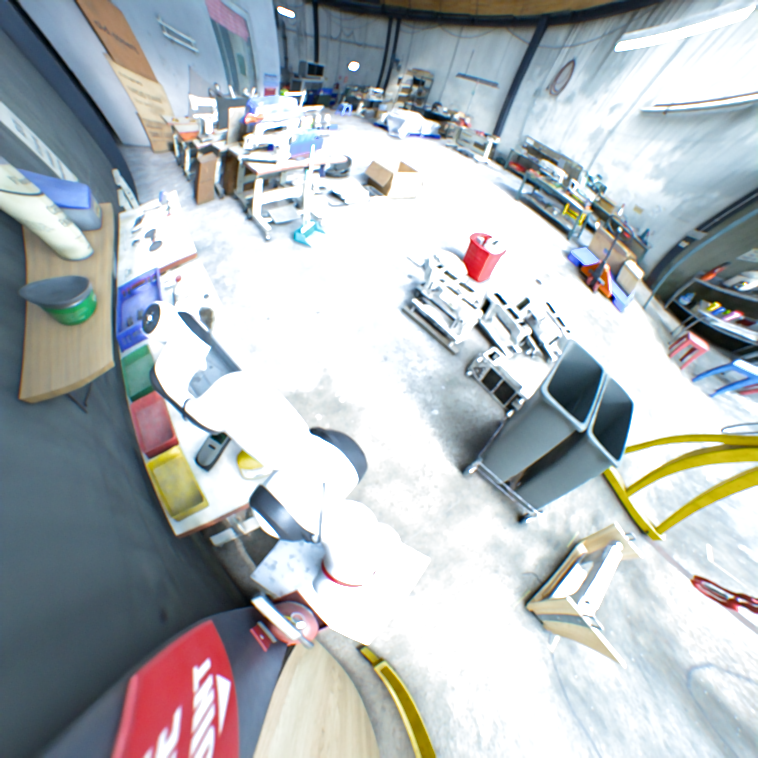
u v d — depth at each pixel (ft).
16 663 0.934
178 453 3.143
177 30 14.234
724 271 13.784
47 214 1.656
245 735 0.900
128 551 1.439
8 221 1.911
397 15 21.768
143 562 1.541
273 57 16.465
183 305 2.628
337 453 1.811
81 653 1.051
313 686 2.427
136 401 3.196
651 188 14.538
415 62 22.364
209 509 2.954
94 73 13.888
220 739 0.774
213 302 4.564
